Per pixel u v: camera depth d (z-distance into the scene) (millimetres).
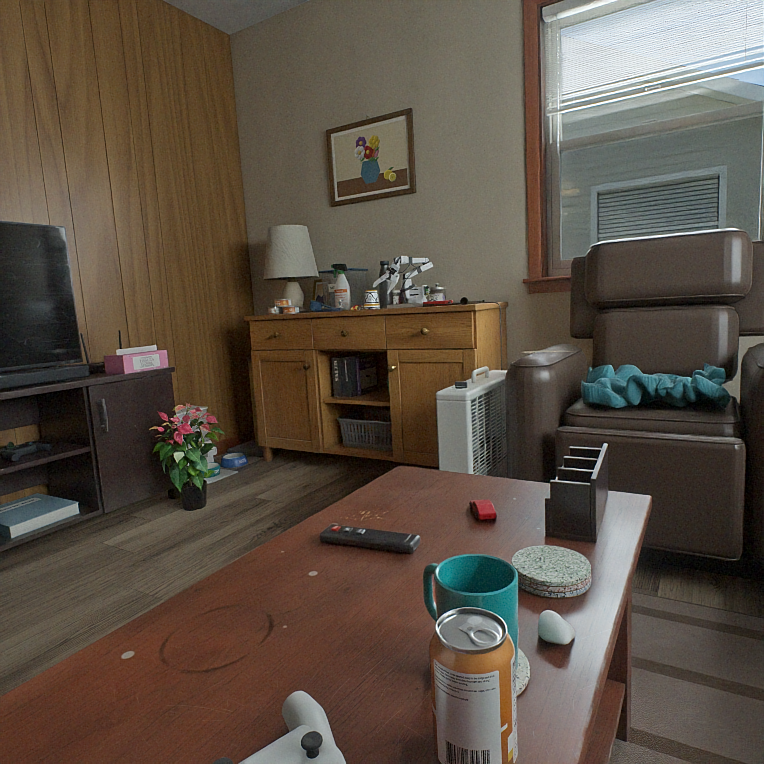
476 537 848
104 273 2537
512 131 2417
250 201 3263
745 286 1818
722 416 1465
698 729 1004
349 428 2721
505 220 2491
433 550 812
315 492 2422
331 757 410
